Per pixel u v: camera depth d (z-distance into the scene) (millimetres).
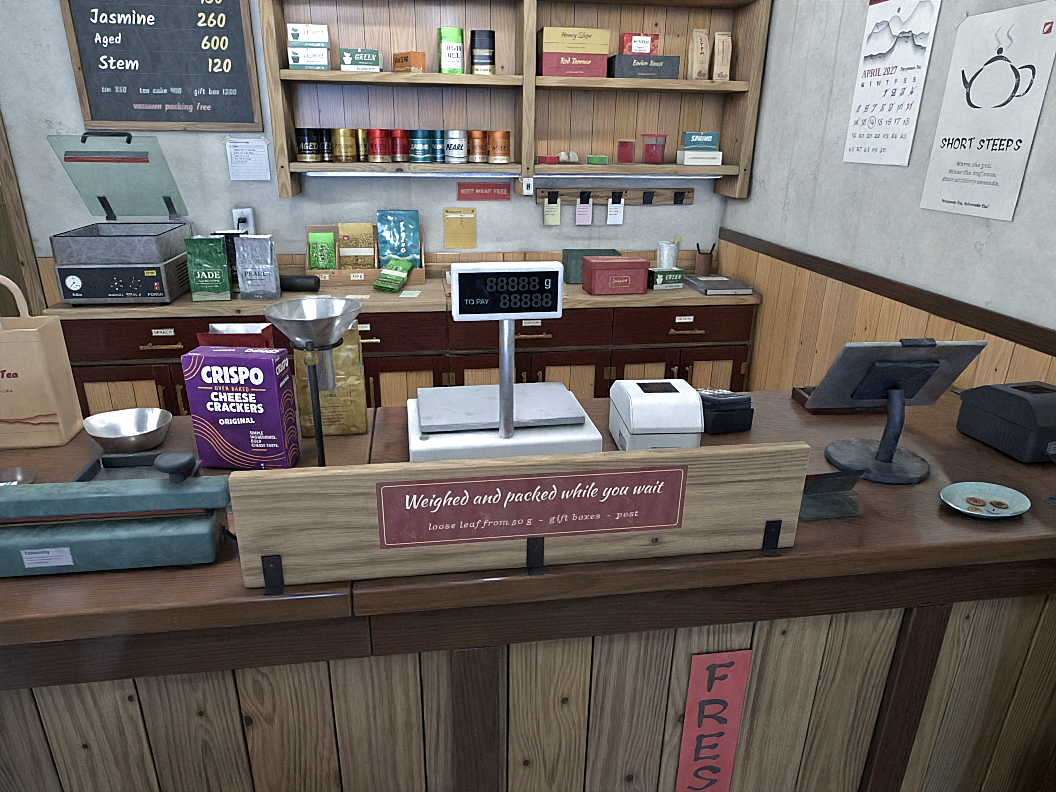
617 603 1007
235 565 960
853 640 1135
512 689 1063
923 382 1233
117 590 905
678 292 2662
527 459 912
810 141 2299
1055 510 1133
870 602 1079
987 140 1586
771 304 2575
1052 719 1279
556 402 1239
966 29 1633
